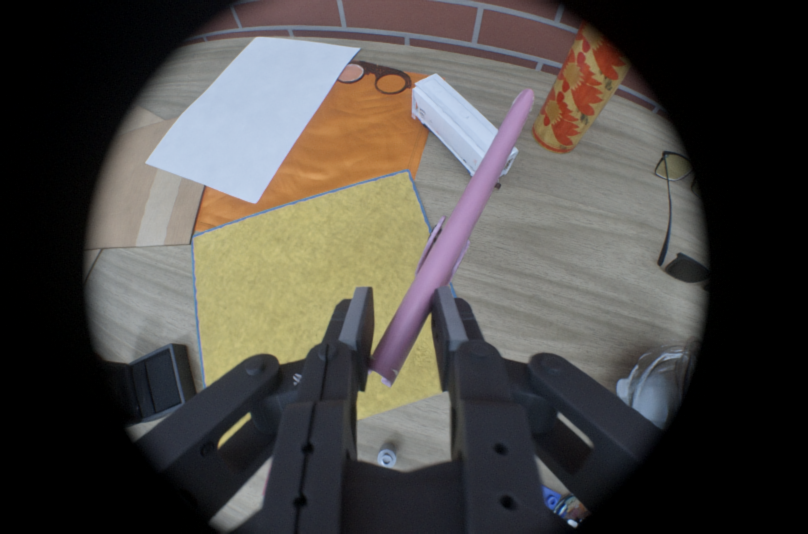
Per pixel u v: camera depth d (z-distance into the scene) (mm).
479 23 357
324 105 356
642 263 276
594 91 231
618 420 51
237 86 379
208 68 403
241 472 61
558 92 261
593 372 247
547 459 65
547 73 364
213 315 276
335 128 342
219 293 282
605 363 249
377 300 274
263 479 230
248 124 351
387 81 365
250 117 355
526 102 158
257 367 67
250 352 263
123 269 299
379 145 331
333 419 50
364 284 279
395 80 365
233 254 295
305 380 65
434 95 283
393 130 337
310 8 389
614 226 290
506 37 365
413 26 388
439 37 395
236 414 58
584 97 241
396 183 312
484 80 361
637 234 286
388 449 220
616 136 328
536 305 268
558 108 271
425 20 374
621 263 277
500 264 282
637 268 275
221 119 353
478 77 363
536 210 299
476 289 276
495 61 373
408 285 277
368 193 309
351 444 60
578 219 294
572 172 312
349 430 58
